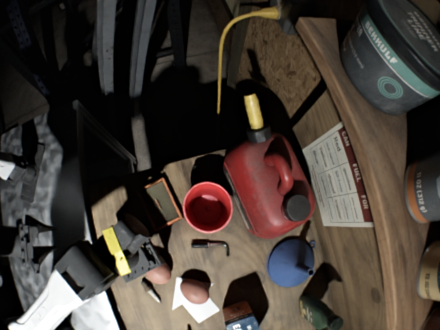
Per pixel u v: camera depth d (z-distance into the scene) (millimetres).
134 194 592
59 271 256
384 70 145
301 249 557
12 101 1511
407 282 154
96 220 568
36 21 1752
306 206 416
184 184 608
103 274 282
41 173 625
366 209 372
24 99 1524
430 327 128
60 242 584
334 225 502
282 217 442
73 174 635
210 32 1765
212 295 549
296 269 509
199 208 590
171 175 611
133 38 906
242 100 1136
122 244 331
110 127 1256
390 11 120
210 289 553
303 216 412
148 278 546
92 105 1510
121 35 1016
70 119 673
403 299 149
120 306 519
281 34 564
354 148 192
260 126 453
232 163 492
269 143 473
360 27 150
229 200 515
